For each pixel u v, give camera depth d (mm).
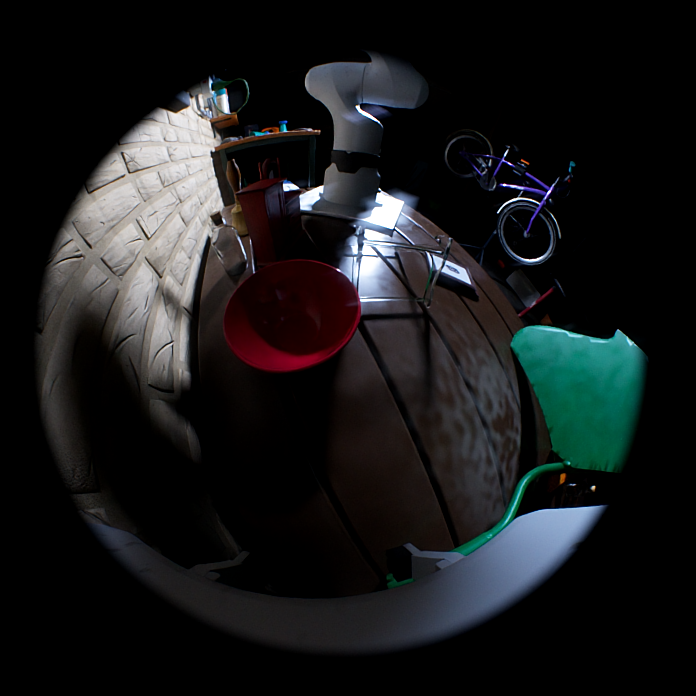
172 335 182
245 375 157
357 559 89
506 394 171
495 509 104
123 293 85
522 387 178
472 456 138
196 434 174
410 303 211
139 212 76
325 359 109
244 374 158
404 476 131
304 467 130
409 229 311
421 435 148
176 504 76
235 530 125
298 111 1045
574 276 1912
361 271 227
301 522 106
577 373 73
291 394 156
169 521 54
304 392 157
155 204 105
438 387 169
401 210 368
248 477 119
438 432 149
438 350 187
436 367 178
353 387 163
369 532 105
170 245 178
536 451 134
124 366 82
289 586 99
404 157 2656
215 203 433
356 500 120
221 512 129
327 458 135
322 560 87
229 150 320
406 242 280
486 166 382
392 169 2117
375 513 114
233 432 134
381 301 207
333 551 93
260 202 116
